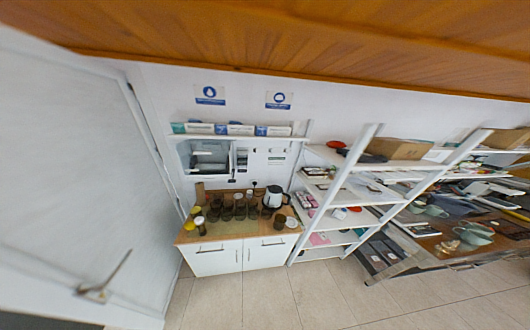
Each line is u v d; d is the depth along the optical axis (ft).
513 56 1.278
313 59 1.614
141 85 1.978
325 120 2.726
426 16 0.876
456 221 2.950
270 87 2.233
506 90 2.469
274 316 2.791
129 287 1.874
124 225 1.826
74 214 1.263
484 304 3.165
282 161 3.198
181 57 1.778
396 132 3.159
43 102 1.081
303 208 3.150
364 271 3.718
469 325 2.817
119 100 1.815
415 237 2.476
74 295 1.173
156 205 2.584
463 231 2.502
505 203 3.565
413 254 2.468
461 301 3.196
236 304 2.936
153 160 2.538
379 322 2.789
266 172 3.349
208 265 2.869
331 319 2.794
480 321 2.884
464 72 1.752
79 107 1.336
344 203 2.183
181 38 1.309
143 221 2.205
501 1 0.745
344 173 1.702
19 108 0.958
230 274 3.476
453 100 2.856
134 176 2.040
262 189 3.644
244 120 2.501
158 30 1.198
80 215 1.312
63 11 1.020
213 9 0.875
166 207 2.957
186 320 2.672
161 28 1.166
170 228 3.105
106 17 1.062
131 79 1.921
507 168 3.869
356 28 0.997
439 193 4.078
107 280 1.337
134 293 1.960
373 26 0.997
